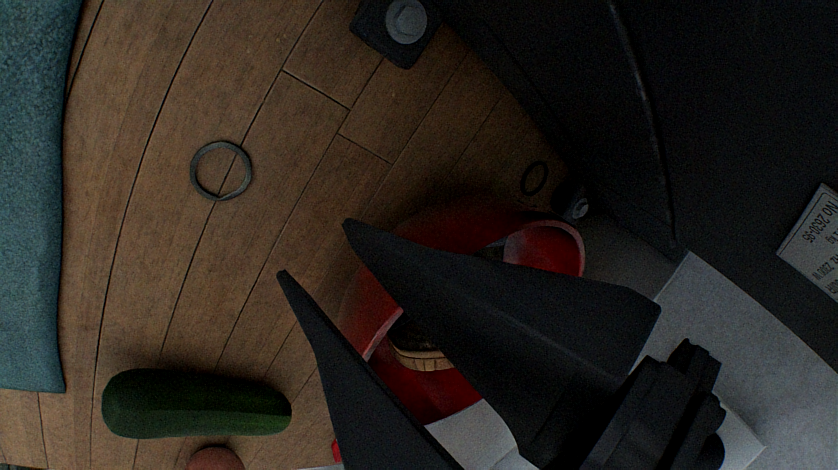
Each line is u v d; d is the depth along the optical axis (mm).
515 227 166
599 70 102
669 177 133
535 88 161
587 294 62
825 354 101
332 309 258
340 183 200
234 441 308
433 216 190
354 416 59
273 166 175
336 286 246
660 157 125
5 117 93
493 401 102
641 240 292
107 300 170
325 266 231
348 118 178
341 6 140
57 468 221
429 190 232
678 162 113
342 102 171
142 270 172
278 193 186
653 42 68
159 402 178
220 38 127
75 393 192
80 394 194
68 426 204
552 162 273
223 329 223
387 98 180
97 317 172
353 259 239
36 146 107
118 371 200
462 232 168
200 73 132
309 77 156
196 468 259
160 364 214
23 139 102
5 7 70
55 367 168
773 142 57
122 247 159
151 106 130
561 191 290
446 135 212
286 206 193
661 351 265
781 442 158
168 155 146
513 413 96
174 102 134
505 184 262
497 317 65
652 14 59
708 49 54
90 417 210
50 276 140
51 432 198
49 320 152
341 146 186
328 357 68
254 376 264
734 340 214
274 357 262
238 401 228
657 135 113
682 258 257
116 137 129
